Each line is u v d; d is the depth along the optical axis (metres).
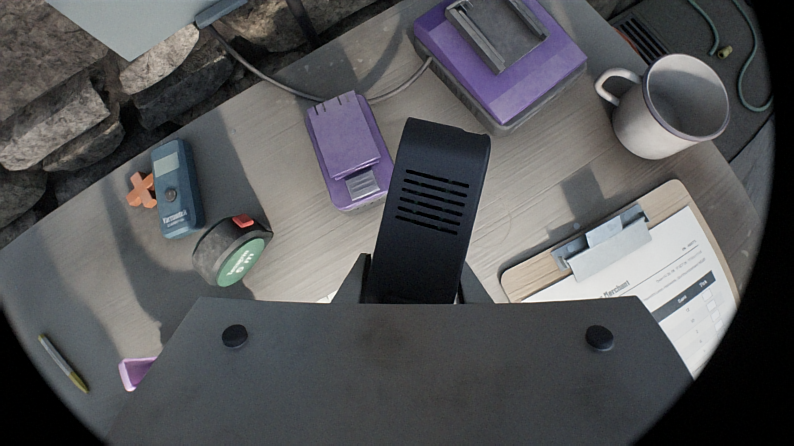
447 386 0.067
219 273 0.331
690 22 1.220
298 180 0.419
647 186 0.352
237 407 0.064
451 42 0.378
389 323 0.084
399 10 0.477
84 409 0.362
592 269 0.329
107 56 0.475
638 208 0.342
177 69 0.538
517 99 0.362
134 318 0.395
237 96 0.474
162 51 0.461
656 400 0.055
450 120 0.413
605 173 0.365
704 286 0.304
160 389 0.067
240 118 0.461
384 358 0.074
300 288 0.378
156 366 0.073
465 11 0.374
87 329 0.398
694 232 0.324
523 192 0.373
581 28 0.425
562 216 0.359
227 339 0.079
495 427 0.057
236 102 0.471
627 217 0.341
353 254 0.381
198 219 0.405
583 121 0.387
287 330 0.083
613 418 0.054
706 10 1.224
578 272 0.330
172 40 0.455
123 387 0.368
